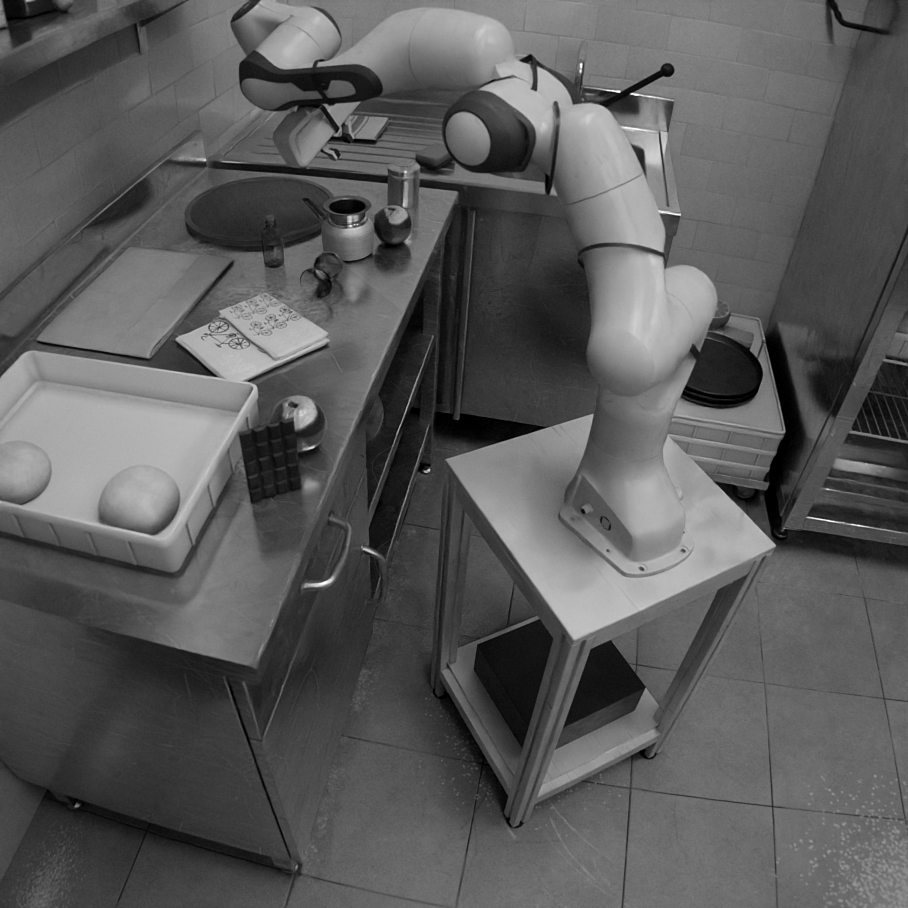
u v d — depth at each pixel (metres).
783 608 1.982
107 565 0.903
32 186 1.202
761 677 1.821
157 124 1.563
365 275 1.432
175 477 1.007
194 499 0.904
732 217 2.285
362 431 1.267
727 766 1.643
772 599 2.004
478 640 1.720
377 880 1.434
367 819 1.531
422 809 1.554
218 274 1.404
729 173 2.194
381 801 1.563
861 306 1.675
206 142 1.810
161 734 1.011
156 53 1.487
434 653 1.656
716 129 2.114
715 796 1.588
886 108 1.607
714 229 2.324
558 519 1.187
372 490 1.549
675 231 1.735
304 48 1.053
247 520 0.971
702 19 1.915
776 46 1.917
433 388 2.077
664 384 1.039
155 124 1.555
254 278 1.411
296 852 1.260
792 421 2.078
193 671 0.855
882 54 1.644
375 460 1.614
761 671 1.834
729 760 1.654
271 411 1.131
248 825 1.205
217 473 0.971
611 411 1.052
